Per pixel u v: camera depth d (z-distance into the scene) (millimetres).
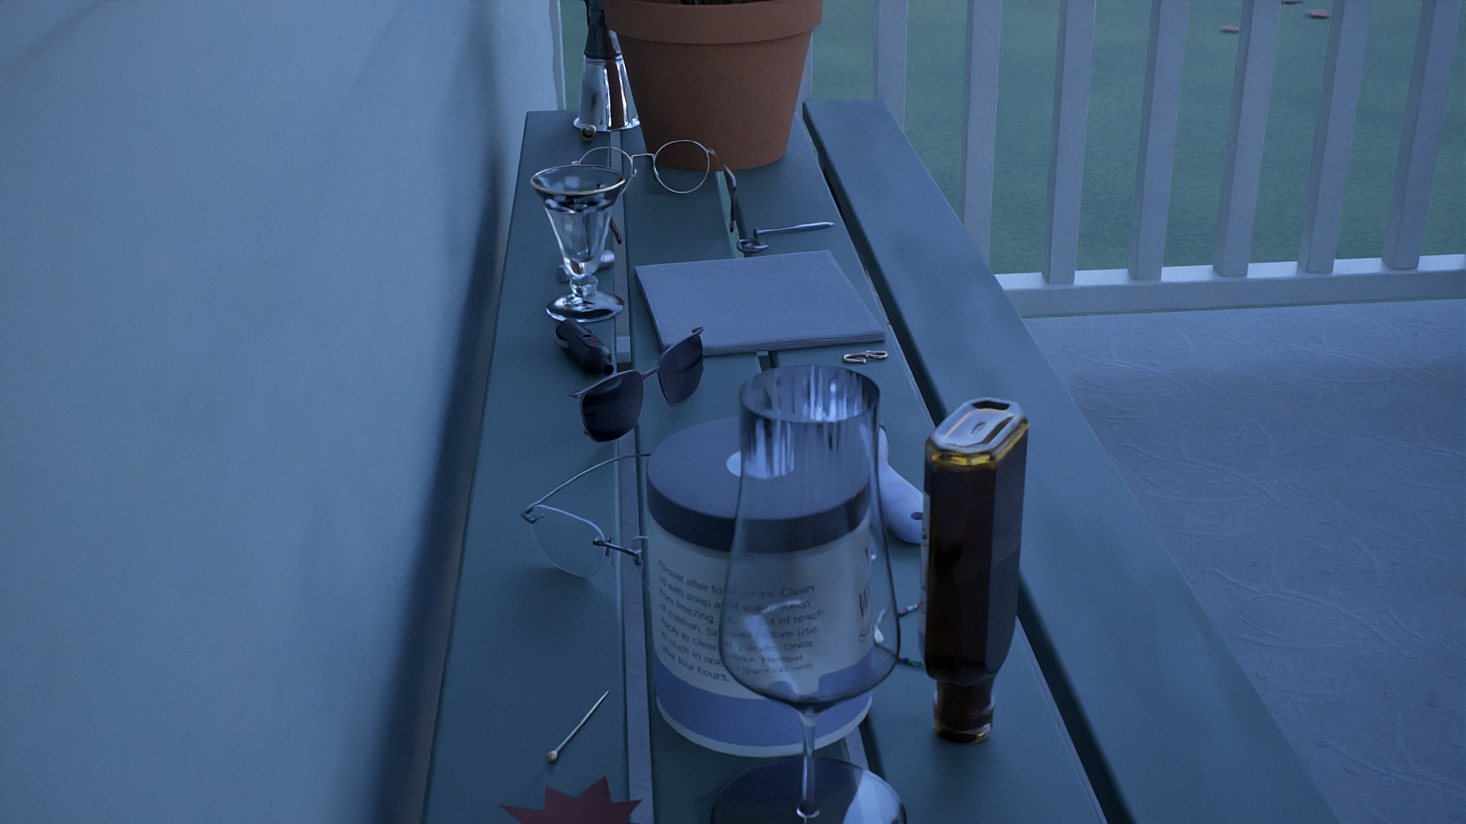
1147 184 2107
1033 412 1082
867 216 1457
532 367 1165
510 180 1984
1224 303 2172
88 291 404
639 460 1030
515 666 824
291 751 609
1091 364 2243
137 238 446
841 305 1244
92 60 428
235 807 534
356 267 800
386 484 858
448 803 727
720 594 720
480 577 903
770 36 1513
